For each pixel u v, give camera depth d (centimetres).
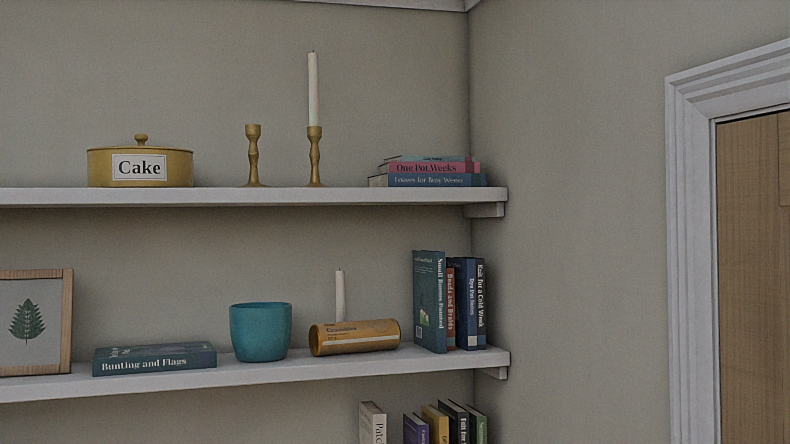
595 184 128.6
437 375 180.3
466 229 182.6
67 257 158.1
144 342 162.1
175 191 142.9
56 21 157.8
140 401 161.9
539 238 148.6
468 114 182.9
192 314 164.9
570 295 137.3
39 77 156.8
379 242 176.6
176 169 145.9
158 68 163.3
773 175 90.6
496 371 164.6
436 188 157.3
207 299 165.8
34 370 143.5
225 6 167.3
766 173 91.7
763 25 91.8
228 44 167.4
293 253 171.0
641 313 116.5
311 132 160.9
